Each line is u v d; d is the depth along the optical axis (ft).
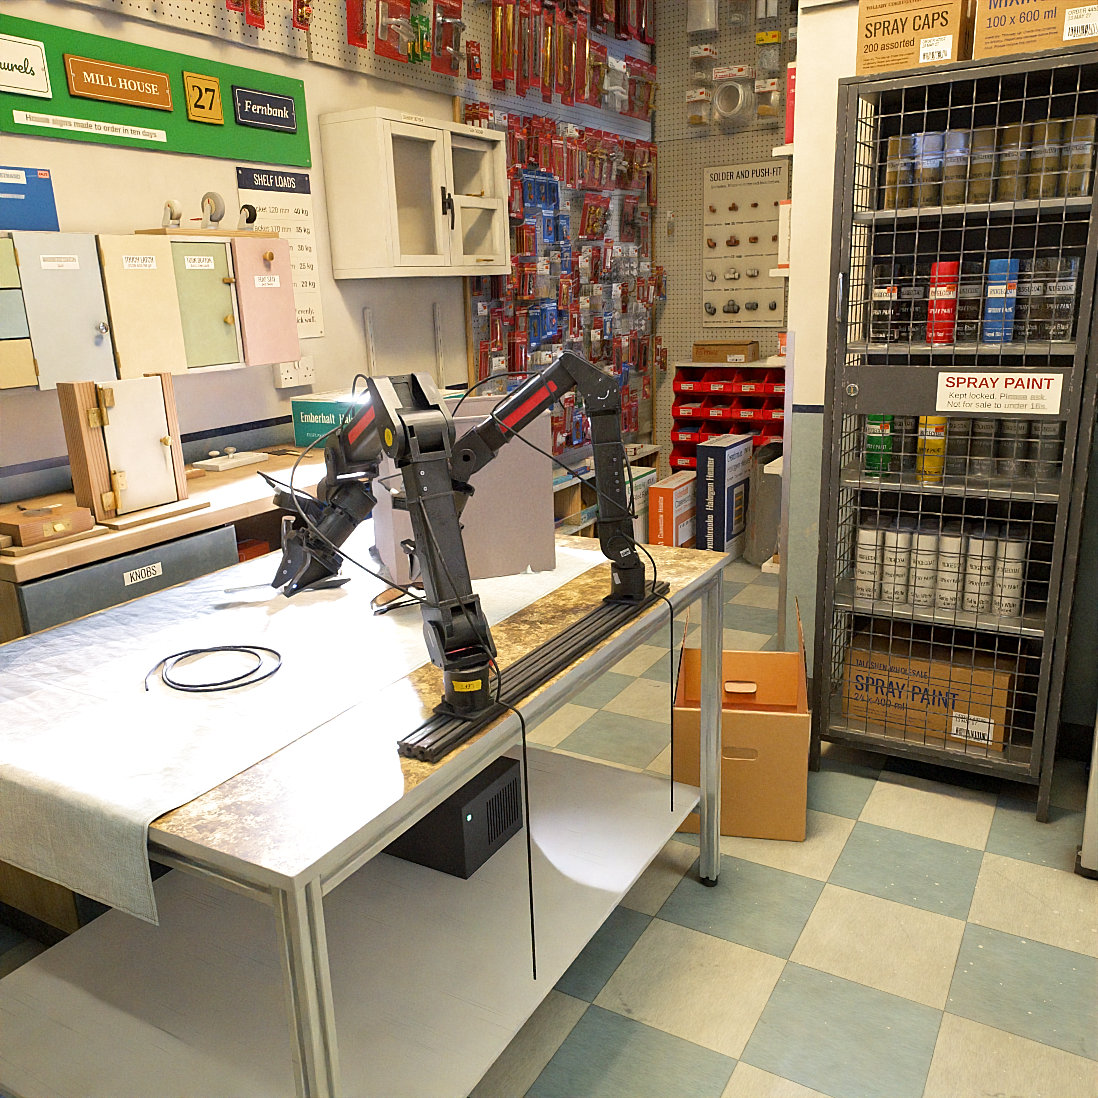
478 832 6.355
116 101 8.059
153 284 7.687
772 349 16.559
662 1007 6.181
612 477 5.395
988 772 8.190
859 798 8.530
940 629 9.252
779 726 7.673
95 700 4.679
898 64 7.295
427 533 4.136
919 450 8.071
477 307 12.785
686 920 7.001
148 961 5.650
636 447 15.971
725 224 16.401
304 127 9.898
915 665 8.547
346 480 4.883
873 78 7.338
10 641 5.543
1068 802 8.361
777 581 14.596
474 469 5.375
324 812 3.606
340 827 3.502
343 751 4.074
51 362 7.052
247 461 8.945
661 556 6.746
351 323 10.846
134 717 4.474
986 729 8.330
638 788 7.340
